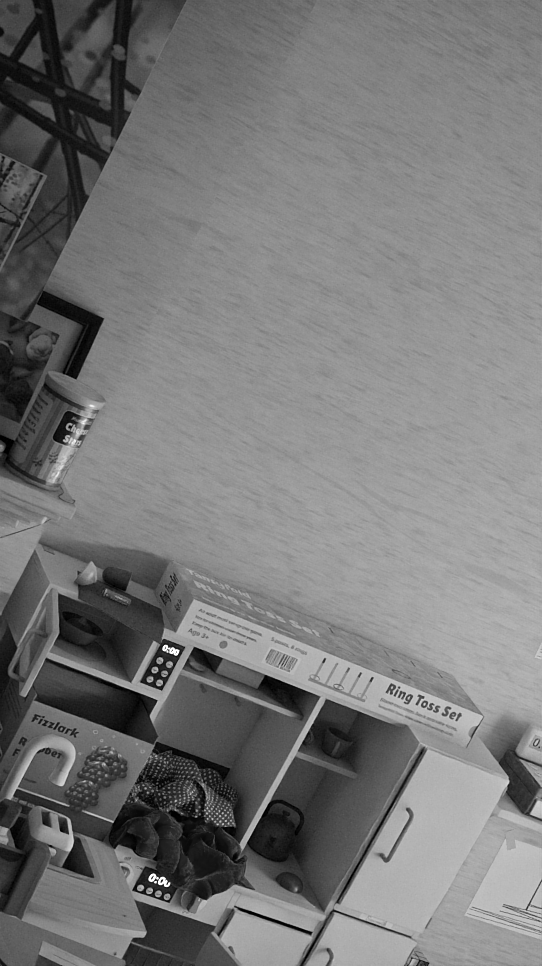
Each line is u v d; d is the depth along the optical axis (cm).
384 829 426.4
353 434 429.2
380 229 415.9
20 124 354.1
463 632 452.4
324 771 451.1
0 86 351.1
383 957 436.9
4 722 402.2
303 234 411.7
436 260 421.6
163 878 416.7
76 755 399.6
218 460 422.6
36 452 362.3
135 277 373.9
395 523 438.8
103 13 352.2
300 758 434.0
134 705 417.7
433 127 412.0
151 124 365.5
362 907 431.2
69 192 360.2
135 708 417.6
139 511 421.4
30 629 376.8
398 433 432.1
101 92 356.3
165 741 437.6
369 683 423.8
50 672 410.3
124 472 417.7
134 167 367.2
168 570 421.8
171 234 373.1
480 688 458.4
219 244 407.5
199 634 409.2
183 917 437.4
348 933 432.4
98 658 412.6
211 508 425.7
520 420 439.1
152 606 415.5
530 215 424.2
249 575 433.2
